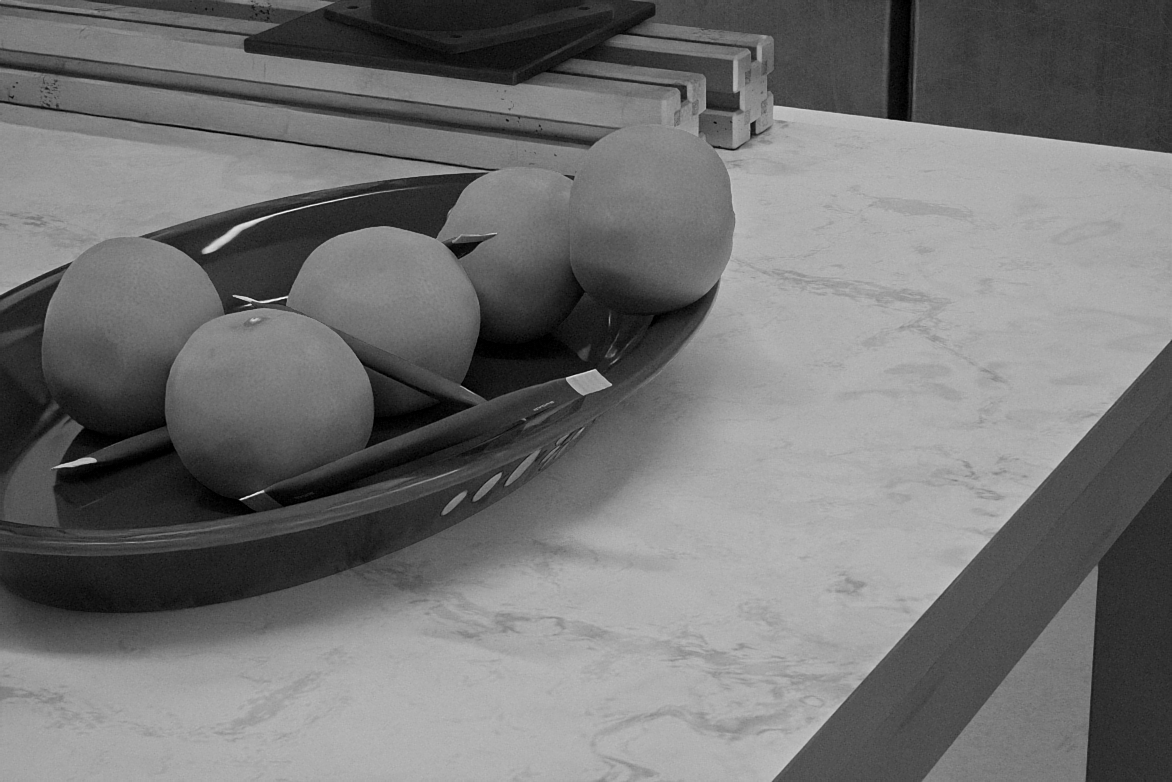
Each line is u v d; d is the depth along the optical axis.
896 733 0.787
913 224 1.076
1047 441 0.872
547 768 0.682
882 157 1.160
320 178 1.142
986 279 1.015
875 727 0.738
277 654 0.741
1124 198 1.104
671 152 0.863
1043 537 0.889
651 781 0.675
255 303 0.847
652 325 0.874
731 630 0.751
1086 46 2.411
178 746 0.695
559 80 1.125
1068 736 2.283
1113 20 2.393
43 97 1.242
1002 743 2.274
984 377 0.924
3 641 0.750
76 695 0.721
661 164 0.860
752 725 0.701
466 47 1.145
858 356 0.943
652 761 0.684
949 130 1.207
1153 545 1.133
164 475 0.826
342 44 1.159
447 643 0.746
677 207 0.856
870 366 0.934
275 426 0.783
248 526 0.731
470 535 0.811
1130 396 0.918
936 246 1.051
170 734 0.700
